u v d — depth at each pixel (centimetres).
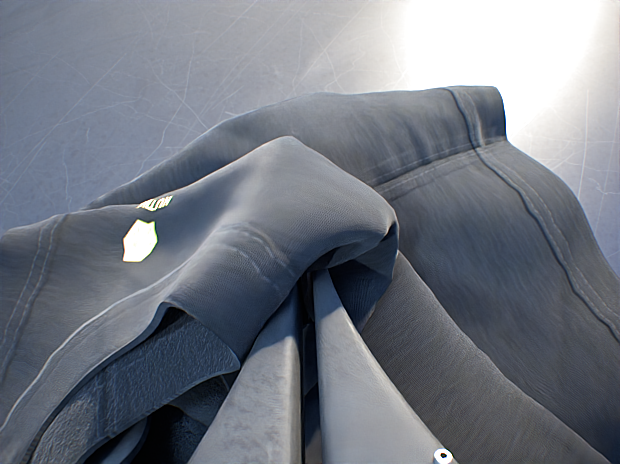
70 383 13.9
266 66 24.2
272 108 19.7
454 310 17.1
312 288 13.6
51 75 24.1
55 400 13.8
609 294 17.1
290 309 11.7
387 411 8.5
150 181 19.4
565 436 13.8
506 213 17.6
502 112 20.2
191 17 26.1
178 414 15.4
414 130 18.6
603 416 14.7
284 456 8.0
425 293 16.0
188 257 14.4
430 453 7.6
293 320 11.4
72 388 13.7
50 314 16.3
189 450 14.8
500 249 17.3
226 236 11.2
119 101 23.1
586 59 24.9
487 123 19.9
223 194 14.8
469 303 17.1
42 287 17.0
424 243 17.6
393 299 15.6
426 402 14.2
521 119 22.7
